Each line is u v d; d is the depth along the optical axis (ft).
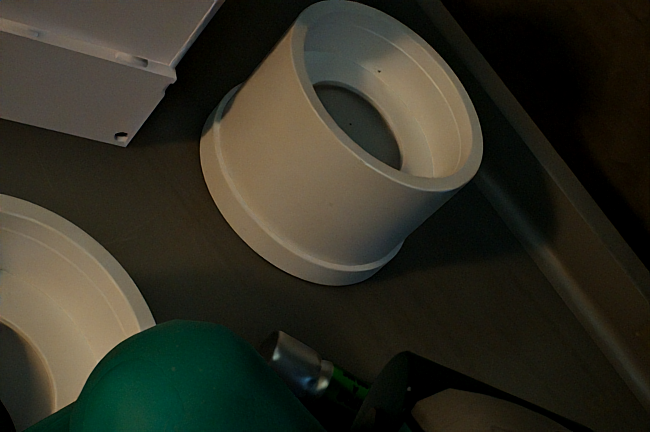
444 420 0.272
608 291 1.233
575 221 1.234
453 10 1.648
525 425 0.263
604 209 1.590
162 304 0.932
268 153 0.978
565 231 1.244
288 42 0.970
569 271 1.254
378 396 0.333
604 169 1.573
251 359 0.367
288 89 0.954
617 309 1.232
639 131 1.527
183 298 0.947
